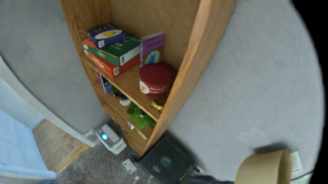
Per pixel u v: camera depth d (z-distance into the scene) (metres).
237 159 0.530
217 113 0.504
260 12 0.102
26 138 1.400
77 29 0.471
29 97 0.503
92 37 0.429
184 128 0.835
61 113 0.814
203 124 0.640
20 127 1.397
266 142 0.298
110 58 0.434
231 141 0.513
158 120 0.377
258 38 0.168
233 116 0.428
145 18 0.426
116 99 0.794
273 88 0.201
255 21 0.140
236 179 0.324
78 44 0.541
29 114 1.577
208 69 0.407
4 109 1.069
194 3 0.241
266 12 0.083
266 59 0.181
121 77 0.493
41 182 1.105
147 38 0.350
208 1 0.074
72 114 0.923
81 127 1.146
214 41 0.202
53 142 1.662
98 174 1.449
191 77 0.241
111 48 0.433
